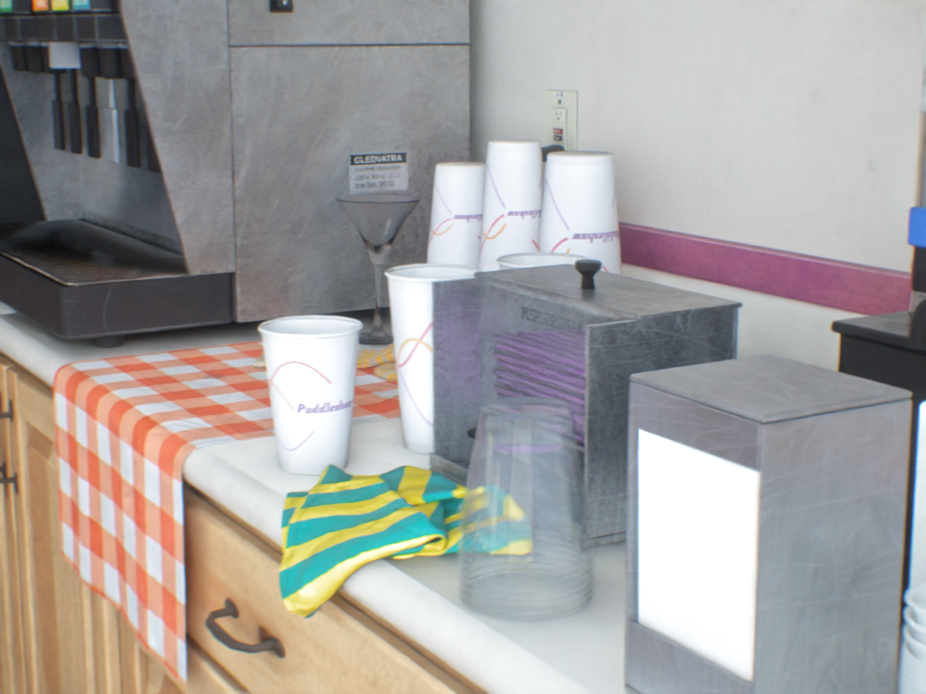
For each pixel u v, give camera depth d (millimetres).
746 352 1640
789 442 765
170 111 1796
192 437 1433
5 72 2303
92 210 2355
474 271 1389
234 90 1832
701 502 809
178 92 1797
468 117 2005
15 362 2074
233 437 1433
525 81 2029
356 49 1905
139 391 1617
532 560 1101
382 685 1125
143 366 1737
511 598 1028
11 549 2121
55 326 1804
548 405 1243
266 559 1304
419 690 1073
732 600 797
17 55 2247
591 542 1124
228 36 1818
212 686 1454
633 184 1847
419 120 1968
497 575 1071
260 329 1298
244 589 1351
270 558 1300
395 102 1946
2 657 2250
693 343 1141
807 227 1595
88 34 1782
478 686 1041
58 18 1879
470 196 1803
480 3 2105
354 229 1948
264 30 1838
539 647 946
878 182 1502
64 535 1782
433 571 1079
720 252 1693
